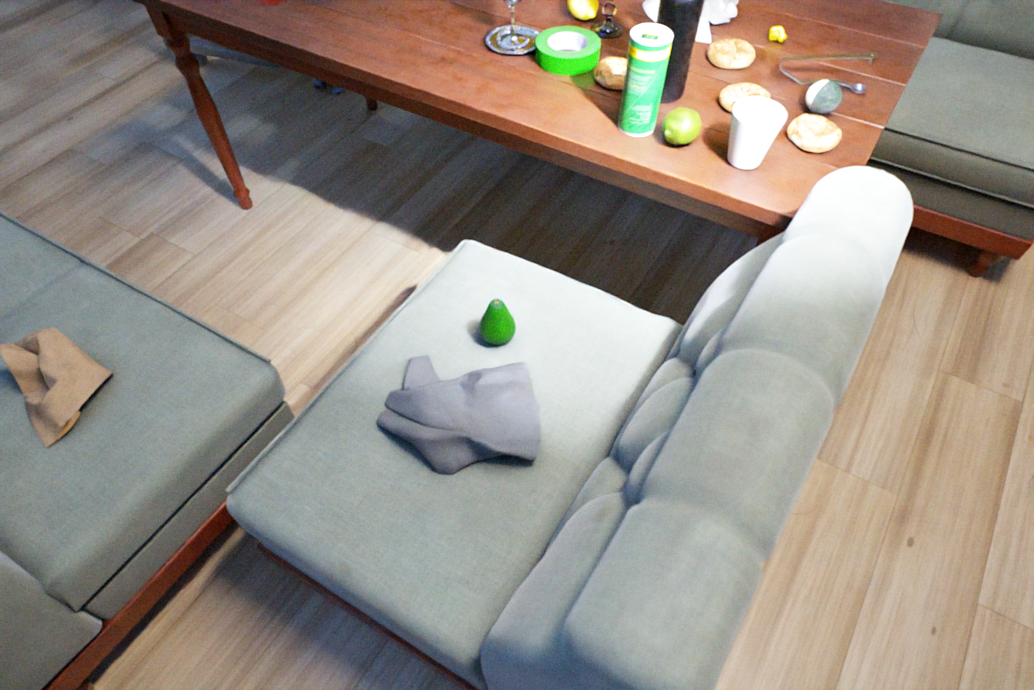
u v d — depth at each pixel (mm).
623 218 2183
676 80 1248
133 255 2120
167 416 1274
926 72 1911
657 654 572
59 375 1242
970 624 1426
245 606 1472
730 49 1376
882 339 1877
